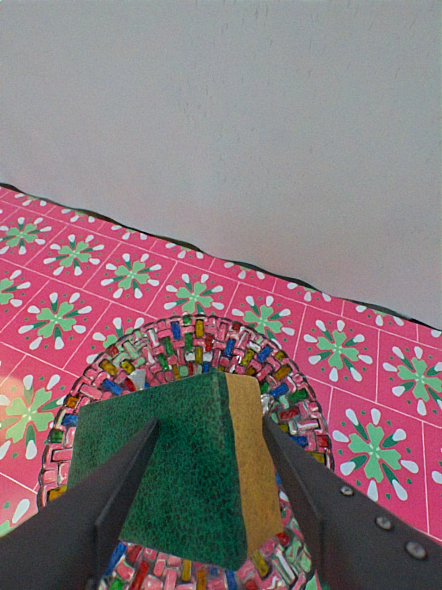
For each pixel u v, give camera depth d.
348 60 0.215
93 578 0.062
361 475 0.311
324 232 0.368
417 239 0.320
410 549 0.055
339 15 0.198
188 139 0.330
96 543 0.063
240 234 0.428
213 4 0.215
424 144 0.239
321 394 0.361
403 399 0.363
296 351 0.394
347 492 0.074
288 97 0.254
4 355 0.369
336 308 0.441
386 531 0.060
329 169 0.293
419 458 0.324
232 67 0.244
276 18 0.212
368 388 0.369
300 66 0.232
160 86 0.292
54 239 0.495
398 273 0.375
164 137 0.341
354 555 0.055
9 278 0.441
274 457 0.111
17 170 0.510
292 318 0.426
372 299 0.439
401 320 0.434
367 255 0.358
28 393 0.343
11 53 0.328
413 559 0.053
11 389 0.345
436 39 0.192
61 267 0.459
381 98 0.230
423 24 0.189
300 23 0.211
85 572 0.058
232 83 0.255
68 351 0.377
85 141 0.391
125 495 0.083
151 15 0.244
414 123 0.233
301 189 0.323
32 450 0.309
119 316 0.412
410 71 0.210
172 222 0.474
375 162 0.272
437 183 0.258
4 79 0.354
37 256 0.470
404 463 0.320
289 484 0.090
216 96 0.269
